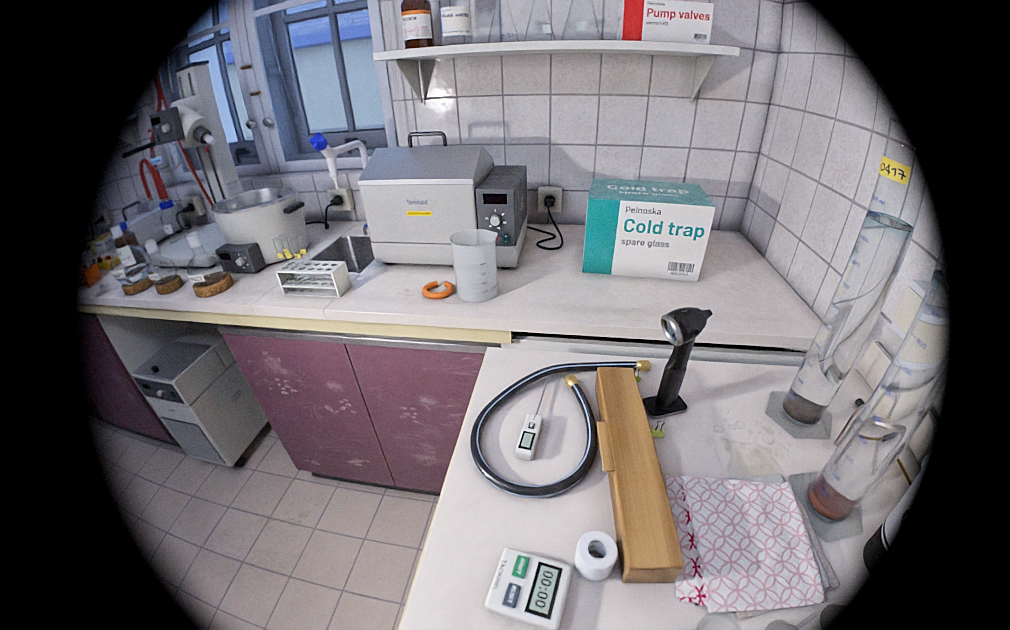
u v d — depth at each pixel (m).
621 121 1.148
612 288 0.950
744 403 0.613
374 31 1.144
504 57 1.092
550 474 0.519
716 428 0.573
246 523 1.337
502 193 0.925
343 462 1.331
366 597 1.140
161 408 1.321
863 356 0.666
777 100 0.997
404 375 1.031
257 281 1.047
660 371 0.688
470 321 0.859
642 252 0.958
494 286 0.912
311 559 1.238
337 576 1.193
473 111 1.193
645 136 1.162
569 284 0.974
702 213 0.871
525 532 0.452
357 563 1.233
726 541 0.415
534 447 0.540
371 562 1.238
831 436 0.542
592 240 0.971
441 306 0.900
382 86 1.242
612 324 0.818
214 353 1.385
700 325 0.500
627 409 0.553
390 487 1.473
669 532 0.399
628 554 0.382
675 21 0.830
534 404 0.629
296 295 0.965
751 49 0.974
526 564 0.402
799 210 0.911
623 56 1.045
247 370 1.127
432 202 0.962
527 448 0.534
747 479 0.483
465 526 0.460
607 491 0.495
